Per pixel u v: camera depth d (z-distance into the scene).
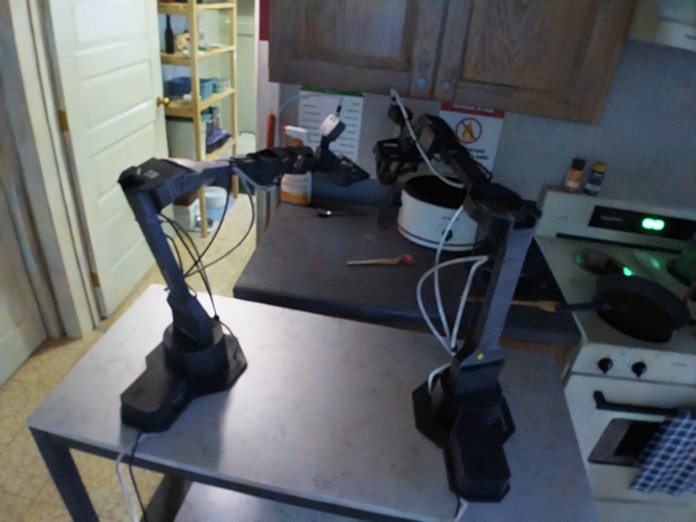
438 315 1.173
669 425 1.208
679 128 1.467
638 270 1.483
